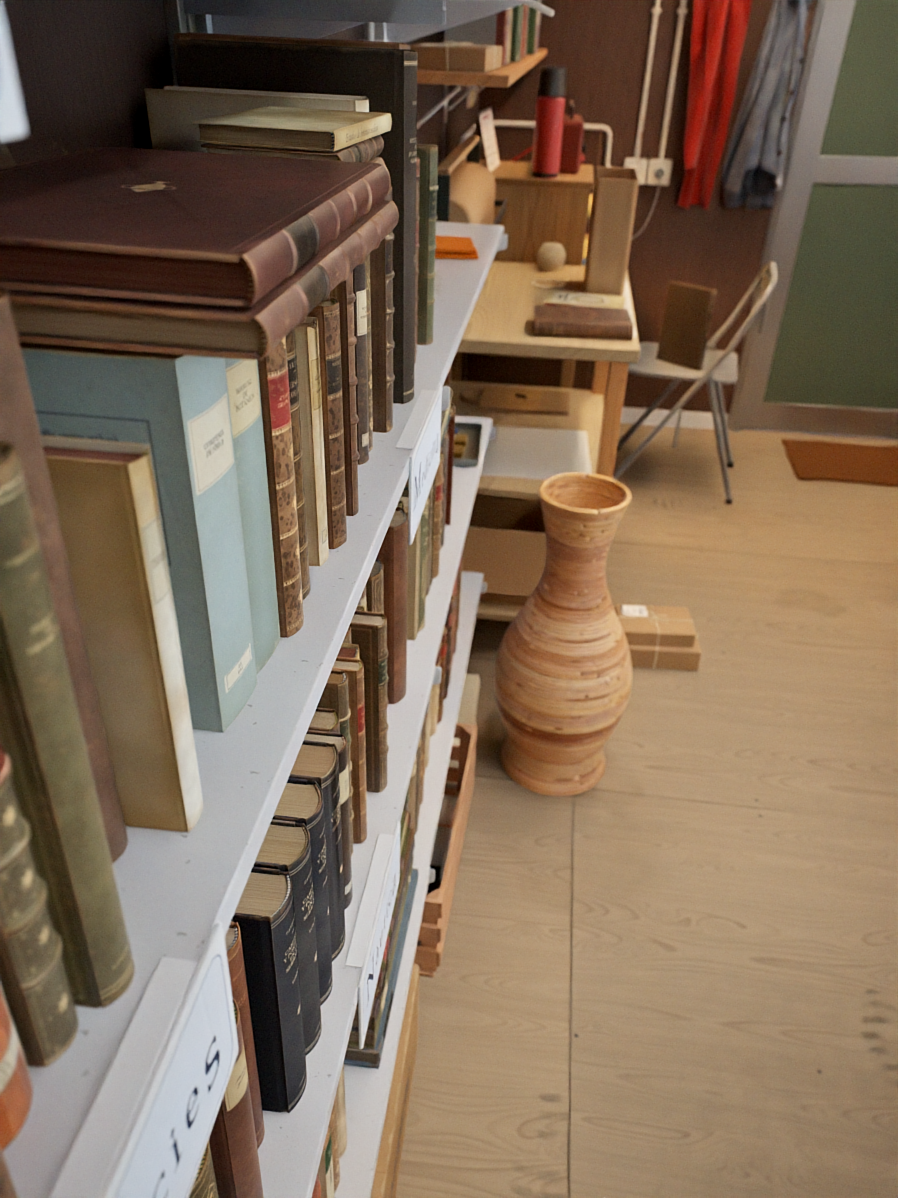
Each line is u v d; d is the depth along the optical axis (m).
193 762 0.433
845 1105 1.514
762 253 3.657
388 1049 1.190
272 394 0.501
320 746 0.757
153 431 0.415
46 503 0.335
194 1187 0.486
